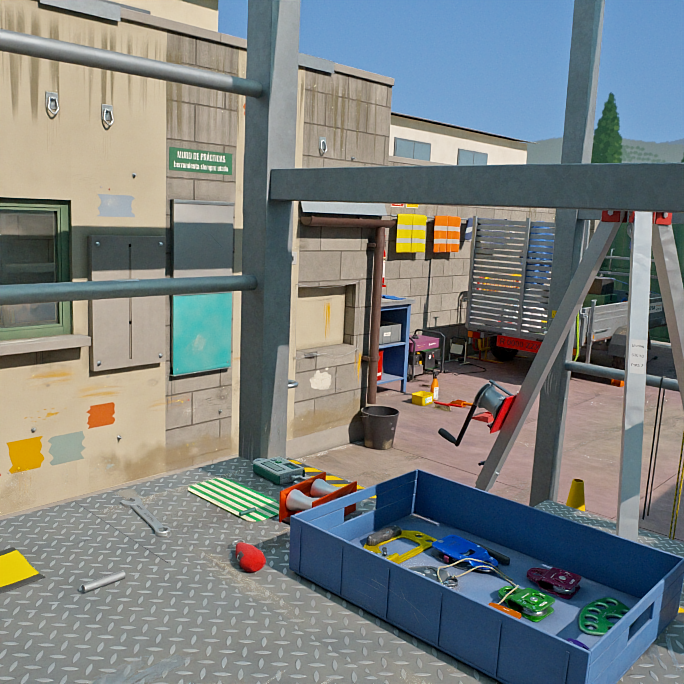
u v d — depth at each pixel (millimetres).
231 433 4352
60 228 3415
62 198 3363
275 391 1962
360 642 1156
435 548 1428
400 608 1179
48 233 4744
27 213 4364
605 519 2790
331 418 5000
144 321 3740
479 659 1077
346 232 4828
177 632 1146
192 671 1050
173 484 1790
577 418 6117
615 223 2246
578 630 1187
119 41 3448
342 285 5024
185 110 3778
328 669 1070
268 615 1209
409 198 1532
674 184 1155
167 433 4007
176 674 1041
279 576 1358
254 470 1882
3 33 1340
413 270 7713
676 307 2290
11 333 3312
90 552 1415
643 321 2052
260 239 1868
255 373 1936
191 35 3725
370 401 5143
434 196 1487
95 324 3538
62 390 3509
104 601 1226
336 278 4824
